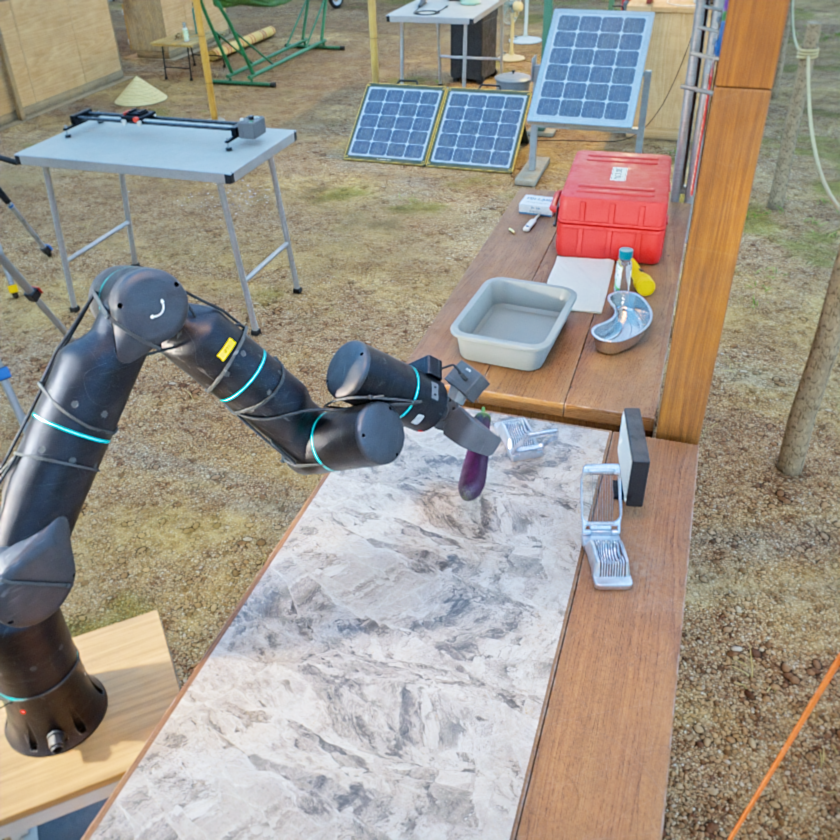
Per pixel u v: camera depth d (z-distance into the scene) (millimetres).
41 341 3584
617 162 2441
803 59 4183
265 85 7189
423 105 5517
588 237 2267
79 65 7072
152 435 2995
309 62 7963
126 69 7915
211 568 2440
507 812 1004
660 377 1801
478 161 5274
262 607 1283
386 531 1417
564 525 1419
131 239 4084
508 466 1555
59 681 1247
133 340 1081
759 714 1995
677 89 5509
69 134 3535
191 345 1197
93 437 1091
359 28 9340
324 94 6945
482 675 1170
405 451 1600
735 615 2248
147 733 1315
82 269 4185
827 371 2507
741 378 3216
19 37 6410
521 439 1480
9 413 3133
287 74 7575
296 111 6529
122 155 3316
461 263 4136
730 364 3277
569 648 1209
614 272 2235
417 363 1410
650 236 2220
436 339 1959
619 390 1763
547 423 1665
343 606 1281
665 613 1259
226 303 3838
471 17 5661
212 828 996
